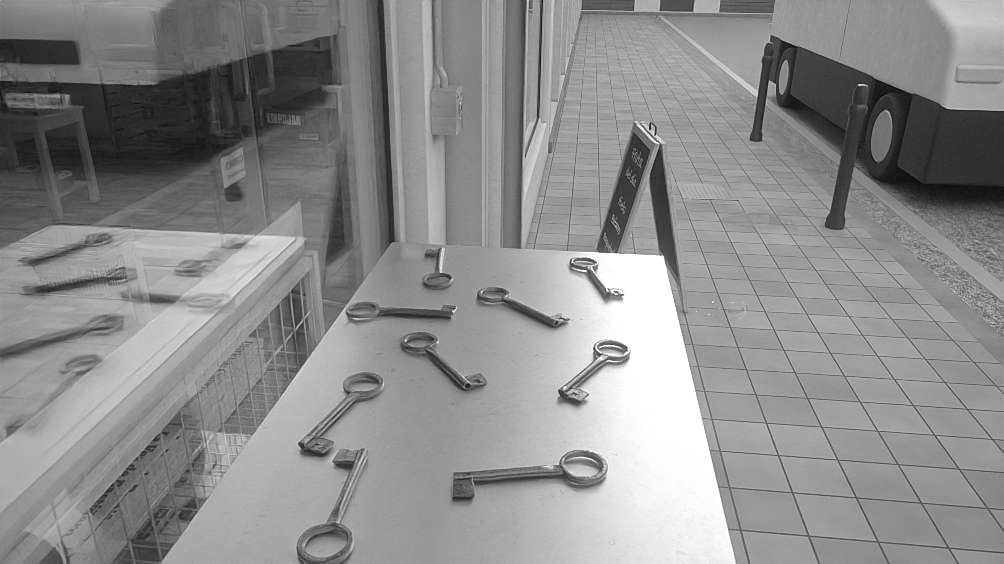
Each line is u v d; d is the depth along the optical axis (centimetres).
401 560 58.7
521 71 277.6
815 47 764.6
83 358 317.7
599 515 63.7
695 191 559.5
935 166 504.6
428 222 155.1
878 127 594.6
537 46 558.1
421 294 105.4
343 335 93.7
